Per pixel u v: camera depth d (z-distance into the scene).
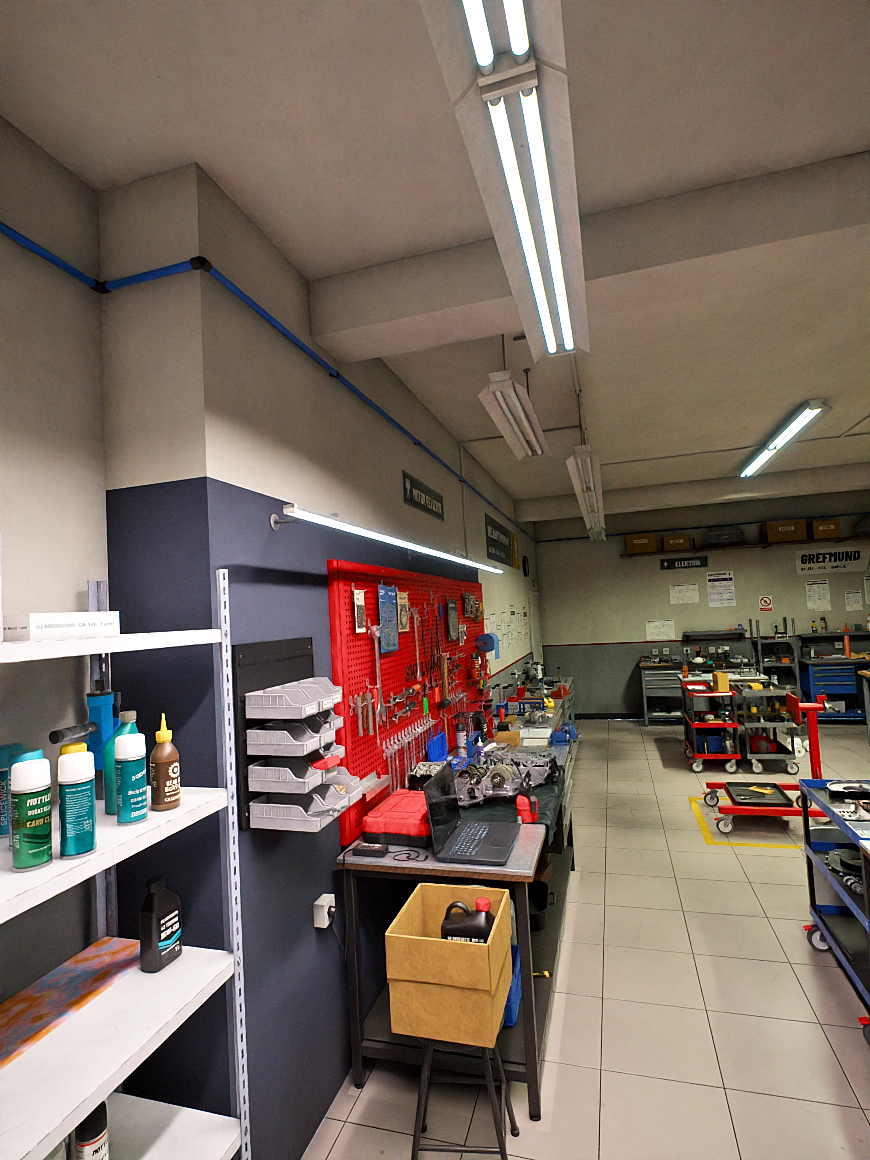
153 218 1.896
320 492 2.522
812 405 4.475
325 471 2.581
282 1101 1.950
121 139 1.754
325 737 1.946
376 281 2.454
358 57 1.540
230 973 1.561
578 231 1.505
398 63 1.563
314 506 2.461
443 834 2.380
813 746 4.749
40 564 1.673
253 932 1.866
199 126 1.725
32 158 1.734
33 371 1.692
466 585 4.824
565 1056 2.430
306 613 2.334
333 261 2.418
